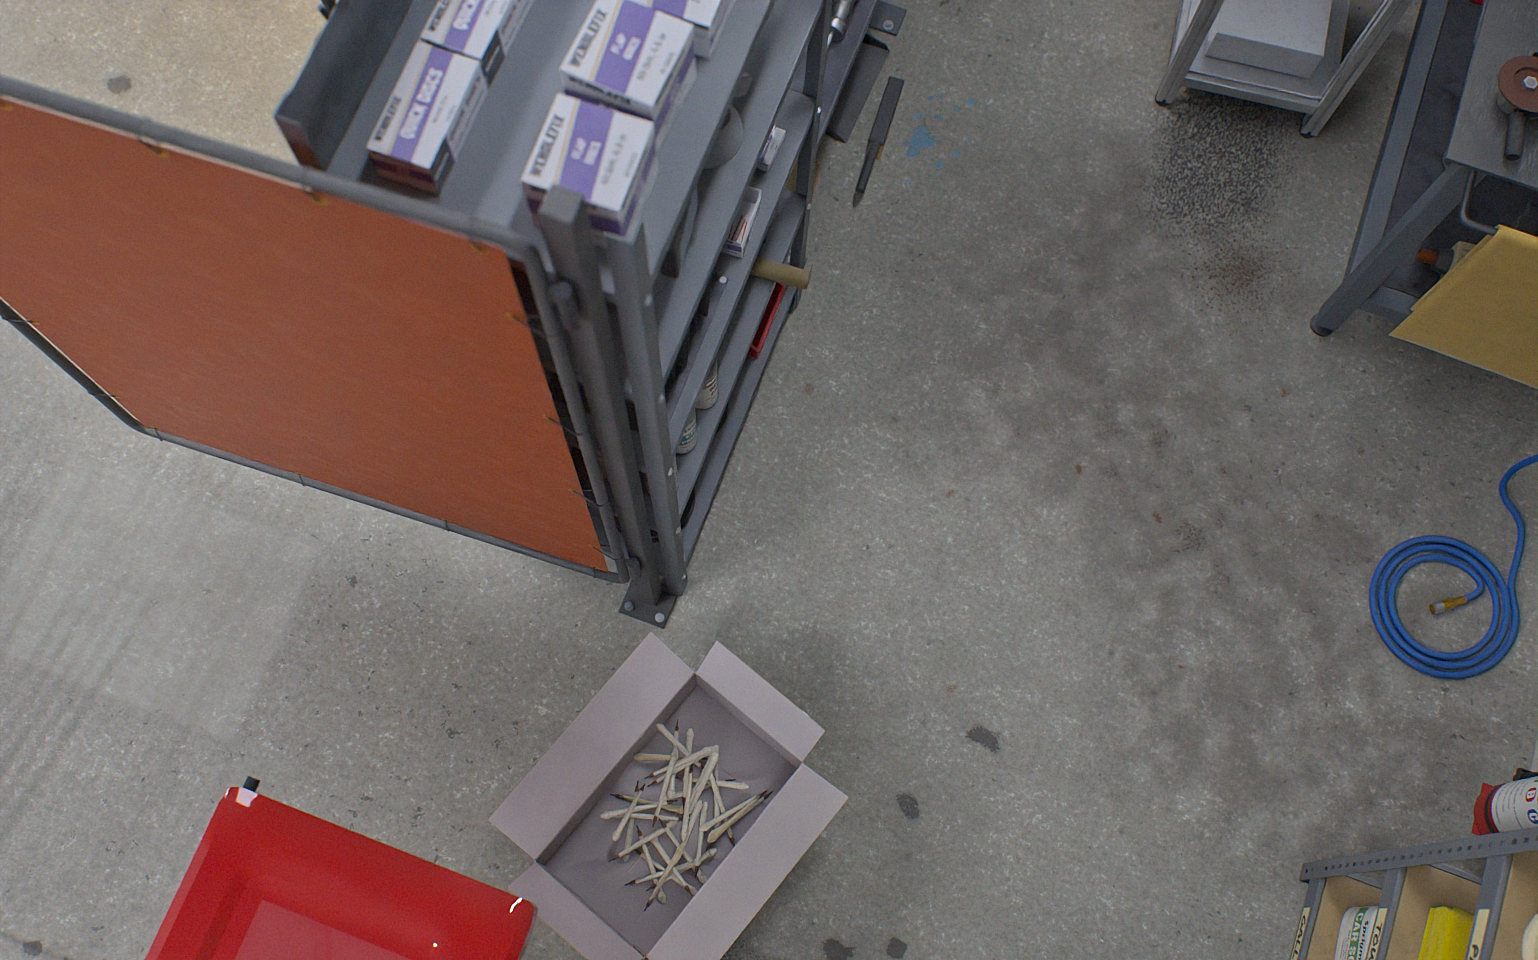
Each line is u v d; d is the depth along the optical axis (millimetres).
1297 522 3540
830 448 3569
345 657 3401
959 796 3341
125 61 3828
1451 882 2801
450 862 3277
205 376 2684
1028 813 3333
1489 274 2988
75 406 3560
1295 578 3501
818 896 3273
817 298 3679
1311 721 3405
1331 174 3807
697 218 2345
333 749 3342
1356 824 3341
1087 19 3923
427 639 3417
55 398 3564
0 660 3383
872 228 3737
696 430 2968
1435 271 3492
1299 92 3702
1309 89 3705
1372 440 3603
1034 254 3726
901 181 3776
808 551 3495
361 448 2826
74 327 2649
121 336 2606
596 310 1884
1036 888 3287
